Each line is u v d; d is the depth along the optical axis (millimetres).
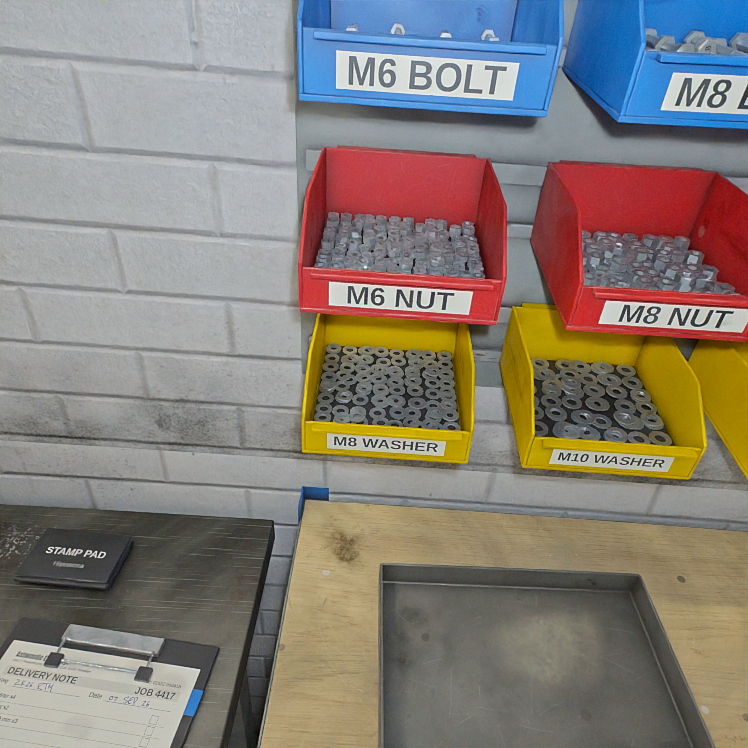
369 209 551
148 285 635
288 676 591
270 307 645
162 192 574
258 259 612
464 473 787
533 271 596
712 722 583
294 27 477
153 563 744
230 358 688
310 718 561
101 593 708
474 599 669
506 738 555
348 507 771
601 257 507
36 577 707
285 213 581
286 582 947
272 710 565
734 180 528
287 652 610
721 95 344
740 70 336
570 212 448
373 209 551
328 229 521
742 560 742
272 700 572
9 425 764
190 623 683
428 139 524
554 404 575
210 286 633
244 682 950
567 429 547
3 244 613
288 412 735
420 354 630
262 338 670
